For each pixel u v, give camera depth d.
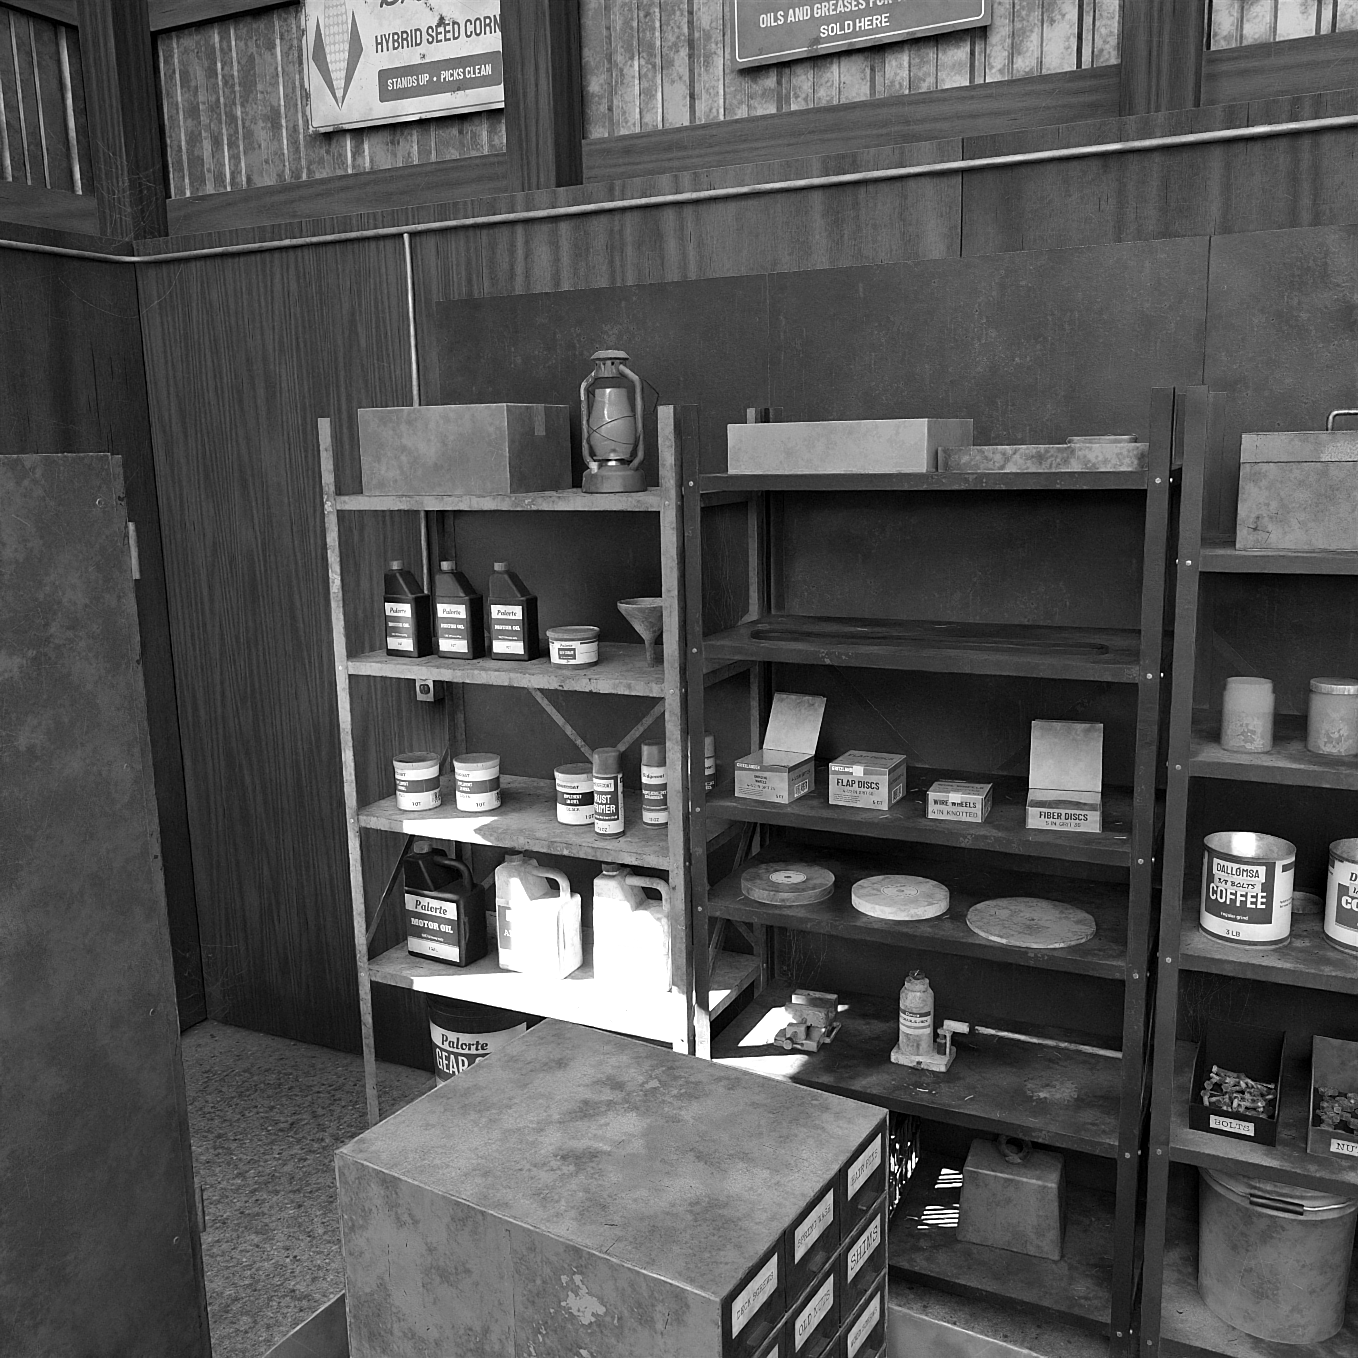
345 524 3.573
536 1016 3.297
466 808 3.119
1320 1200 2.360
